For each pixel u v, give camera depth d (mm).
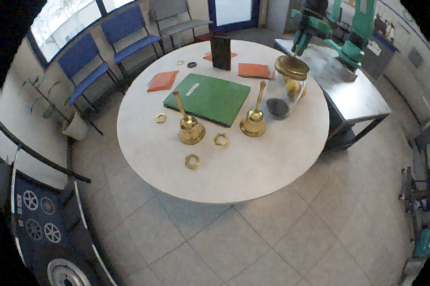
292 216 678
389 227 480
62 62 446
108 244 594
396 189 609
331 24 192
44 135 524
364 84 444
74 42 472
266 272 547
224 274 557
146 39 837
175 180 271
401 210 496
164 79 408
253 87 378
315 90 377
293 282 494
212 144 303
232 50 488
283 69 215
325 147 686
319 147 290
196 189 263
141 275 525
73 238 411
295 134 307
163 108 357
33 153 247
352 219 610
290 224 659
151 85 401
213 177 272
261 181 265
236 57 459
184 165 285
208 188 263
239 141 304
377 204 609
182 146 304
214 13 1314
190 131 278
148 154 299
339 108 357
